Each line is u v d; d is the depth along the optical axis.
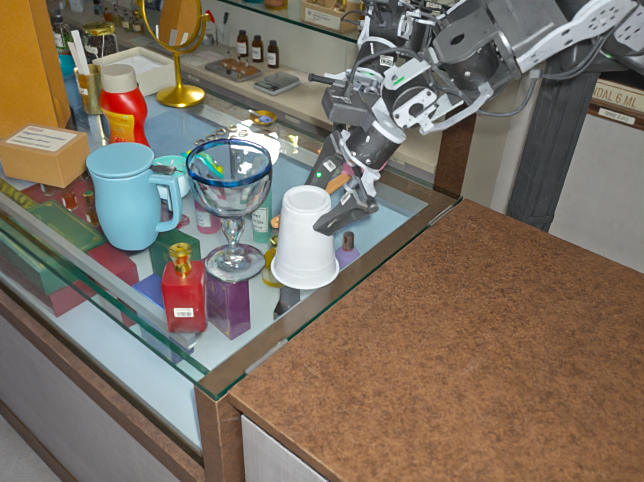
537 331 0.790
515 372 0.734
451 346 0.764
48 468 1.561
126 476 1.123
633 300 0.845
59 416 1.258
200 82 2.465
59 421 1.278
